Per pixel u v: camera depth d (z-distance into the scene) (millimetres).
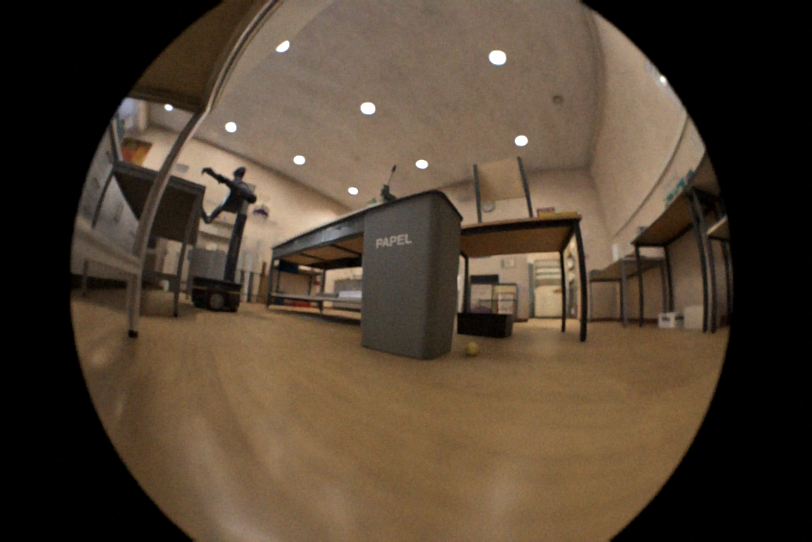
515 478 117
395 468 155
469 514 83
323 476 126
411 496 113
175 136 1543
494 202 4007
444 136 3084
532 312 5520
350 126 2912
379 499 107
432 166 4029
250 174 3461
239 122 2205
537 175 3456
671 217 475
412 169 4199
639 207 1248
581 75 915
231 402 203
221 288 1227
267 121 2426
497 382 427
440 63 1598
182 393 153
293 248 2123
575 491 63
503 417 257
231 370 315
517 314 3273
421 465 161
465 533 62
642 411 110
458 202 4516
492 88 1850
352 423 243
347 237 1582
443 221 734
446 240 757
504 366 566
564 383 349
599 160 2079
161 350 231
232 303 1337
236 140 2642
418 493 117
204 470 61
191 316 724
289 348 622
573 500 53
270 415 211
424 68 1716
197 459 68
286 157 3584
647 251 1240
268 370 381
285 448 153
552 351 720
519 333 1511
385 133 3116
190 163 2132
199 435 102
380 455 177
